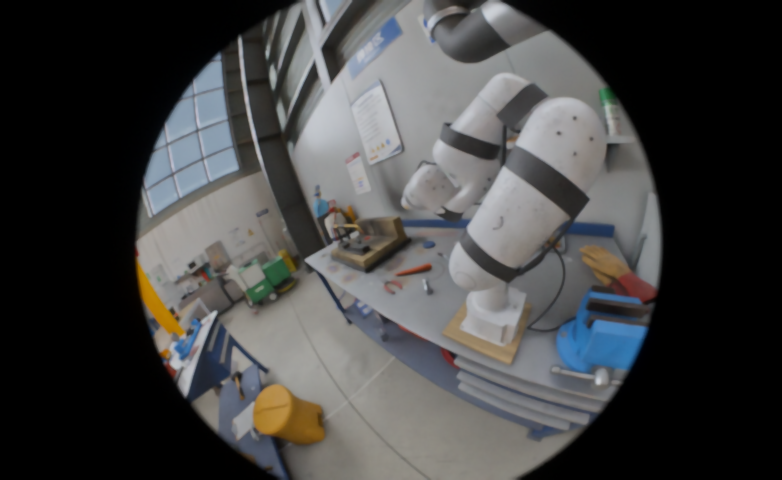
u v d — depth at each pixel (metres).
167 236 1.741
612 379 0.077
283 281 2.882
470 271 0.194
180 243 2.048
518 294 0.334
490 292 0.300
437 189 0.290
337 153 1.572
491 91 0.142
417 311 0.514
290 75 1.721
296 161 2.532
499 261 0.160
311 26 0.759
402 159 1.094
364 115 1.078
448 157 0.233
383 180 1.325
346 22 0.705
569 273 0.390
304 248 3.381
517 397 0.288
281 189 2.889
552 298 0.353
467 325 0.388
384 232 1.068
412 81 0.721
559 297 0.343
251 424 0.502
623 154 0.242
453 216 0.311
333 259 1.153
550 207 0.103
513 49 0.323
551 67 0.276
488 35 0.191
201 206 2.428
